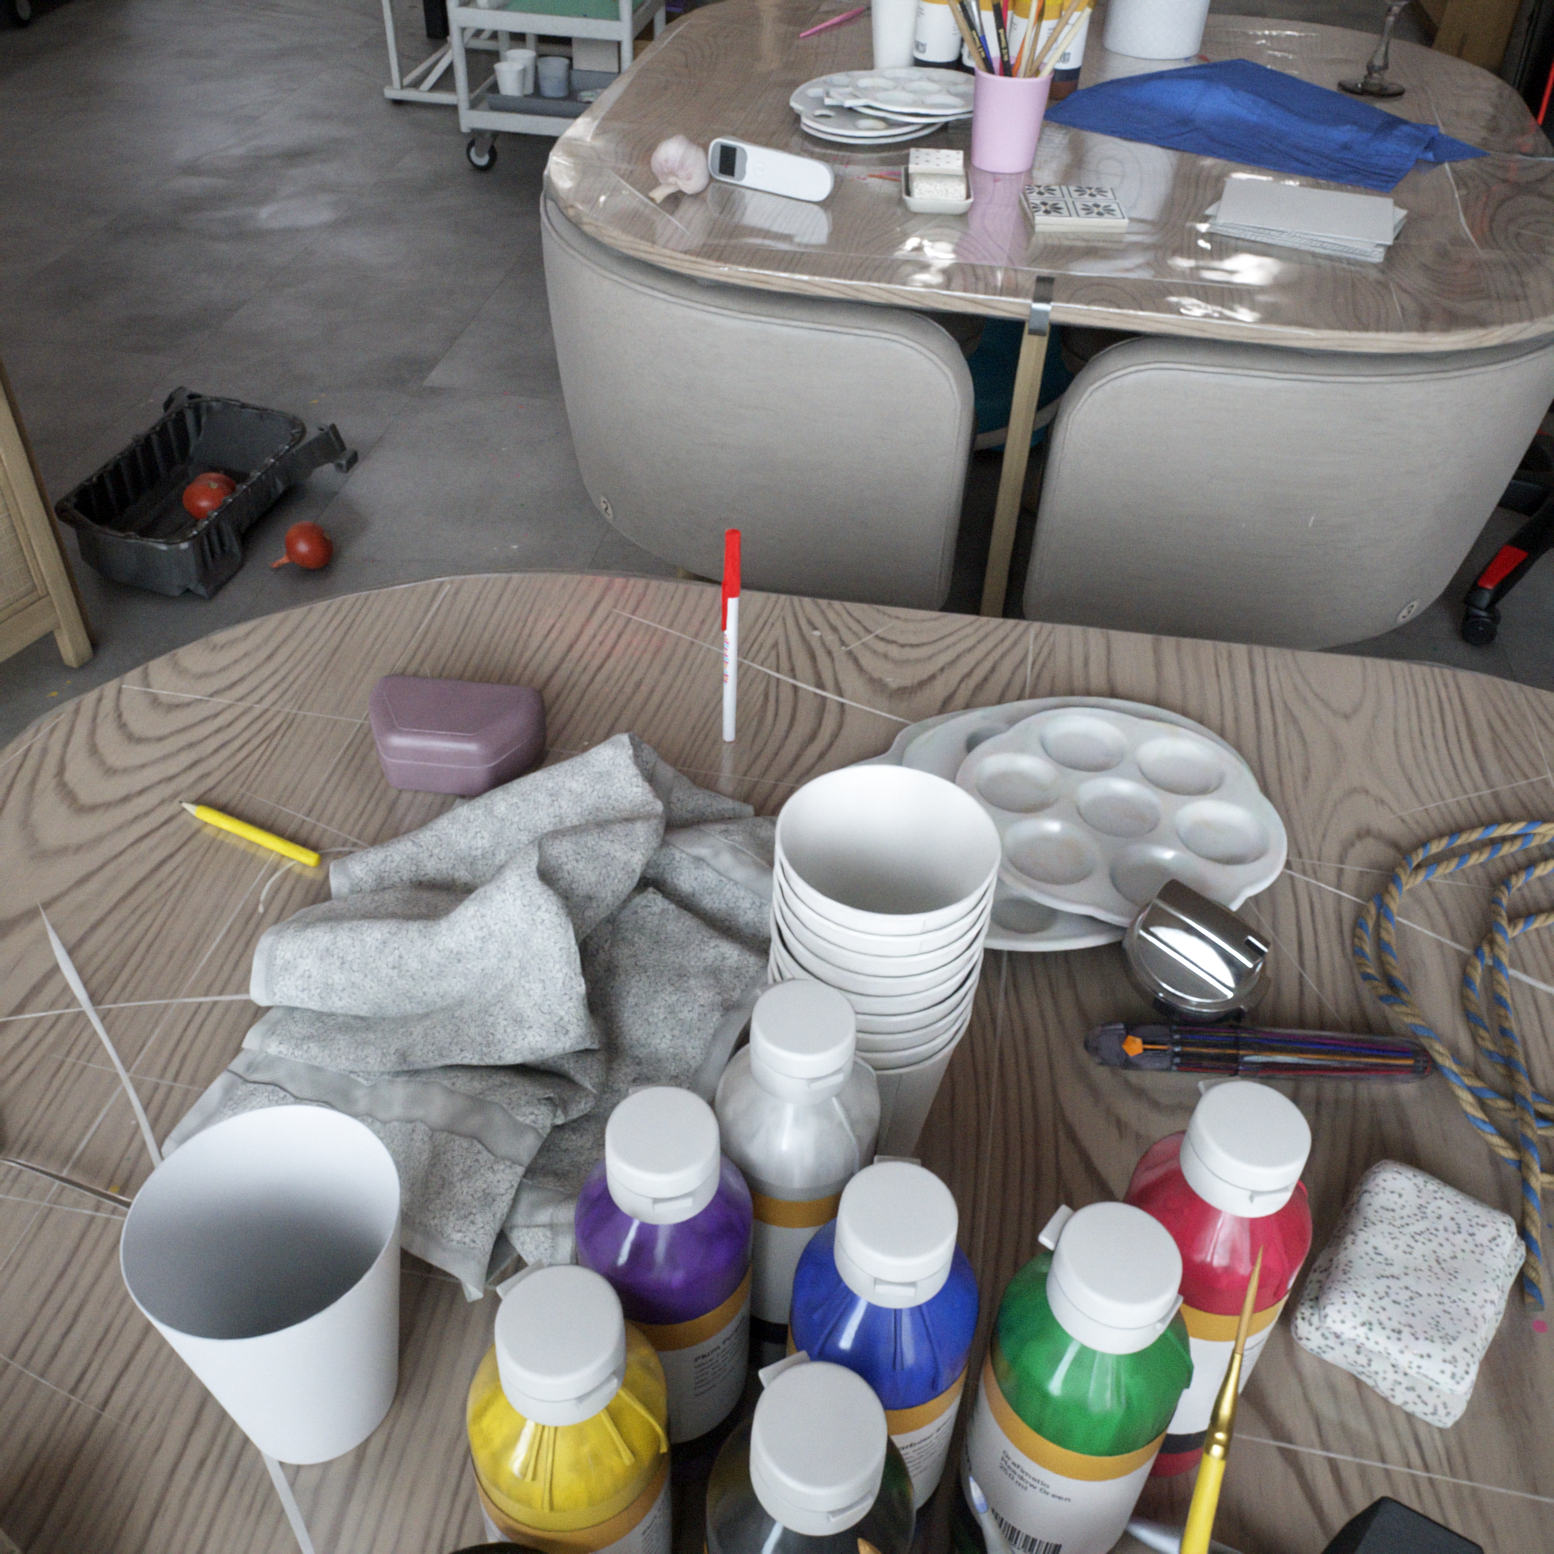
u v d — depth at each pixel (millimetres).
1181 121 1644
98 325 2887
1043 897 667
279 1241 499
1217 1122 410
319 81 4141
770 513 1446
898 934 471
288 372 2764
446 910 636
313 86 4104
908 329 1301
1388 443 1291
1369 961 669
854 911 464
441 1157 543
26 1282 538
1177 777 745
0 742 1919
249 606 2175
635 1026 623
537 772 705
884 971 482
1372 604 1441
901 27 1705
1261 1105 415
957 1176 584
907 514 1414
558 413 2678
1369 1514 330
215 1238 479
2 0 4626
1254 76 1791
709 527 1484
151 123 3811
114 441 2538
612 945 643
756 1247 472
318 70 4219
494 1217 519
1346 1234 539
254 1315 506
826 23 1901
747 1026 615
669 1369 435
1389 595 1442
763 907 669
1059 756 754
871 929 470
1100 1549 439
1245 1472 499
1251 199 1420
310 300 3016
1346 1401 520
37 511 1902
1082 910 662
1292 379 1252
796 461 1396
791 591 1518
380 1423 502
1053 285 1283
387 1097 583
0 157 3573
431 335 2911
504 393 2731
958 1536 472
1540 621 2258
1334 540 1362
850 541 1451
